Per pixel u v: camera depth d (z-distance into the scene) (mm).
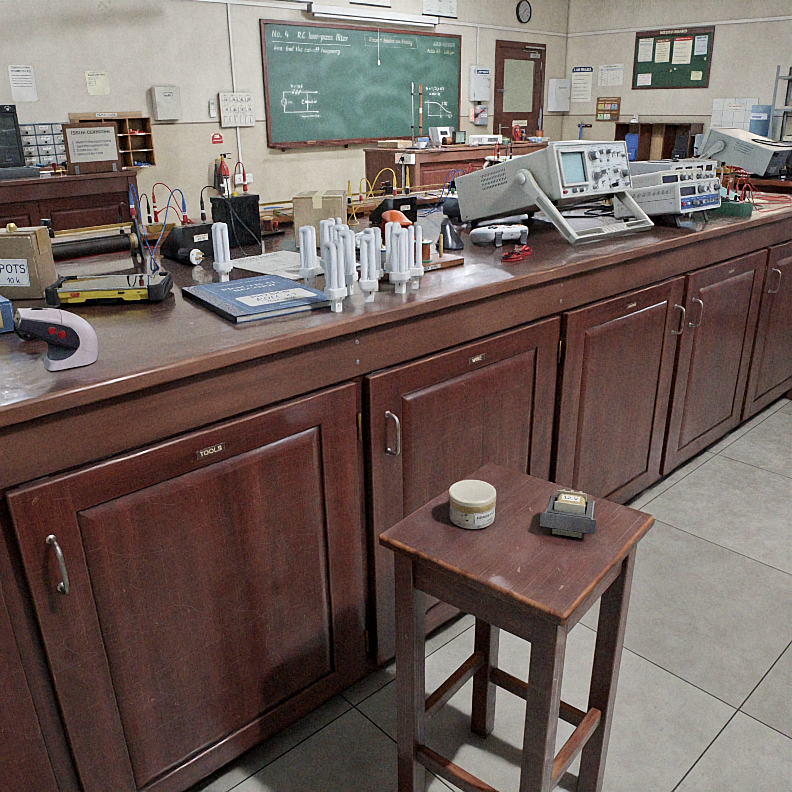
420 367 1416
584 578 990
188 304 1368
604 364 1907
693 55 9410
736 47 9000
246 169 7673
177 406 1087
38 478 976
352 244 1383
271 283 1465
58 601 1019
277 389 1208
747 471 2573
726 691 1594
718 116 9393
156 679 1172
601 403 1951
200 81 7067
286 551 1298
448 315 1454
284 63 7616
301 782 1396
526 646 1751
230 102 7298
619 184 2036
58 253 1676
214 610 1219
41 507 967
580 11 10436
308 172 8219
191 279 1577
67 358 1023
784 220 2580
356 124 8469
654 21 9681
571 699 1587
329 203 1863
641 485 2274
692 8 9266
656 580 1986
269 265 1692
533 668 1000
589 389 1887
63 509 989
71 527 1004
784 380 3024
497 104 10031
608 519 1132
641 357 2043
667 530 2223
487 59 9691
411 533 1105
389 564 1510
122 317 1288
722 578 1986
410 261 1428
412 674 1181
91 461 1023
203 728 1271
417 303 1361
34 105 6109
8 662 989
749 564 2044
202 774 1300
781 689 1593
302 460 1267
